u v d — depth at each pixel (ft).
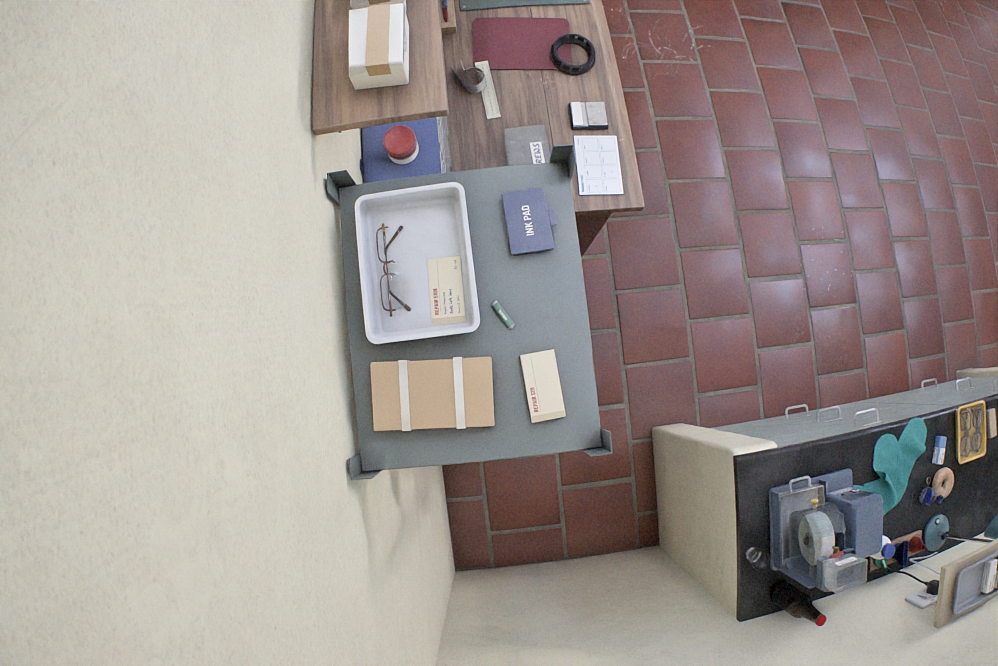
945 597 2.952
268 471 1.693
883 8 7.317
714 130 7.141
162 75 1.134
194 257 1.337
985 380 5.819
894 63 7.243
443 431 2.812
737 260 7.036
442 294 2.832
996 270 7.042
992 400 4.291
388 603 3.040
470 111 4.456
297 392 2.076
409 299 2.836
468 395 2.749
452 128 4.448
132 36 0.971
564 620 4.948
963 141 7.170
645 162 7.110
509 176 2.884
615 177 4.409
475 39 4.484
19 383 0.664
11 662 0.496
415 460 2.804
